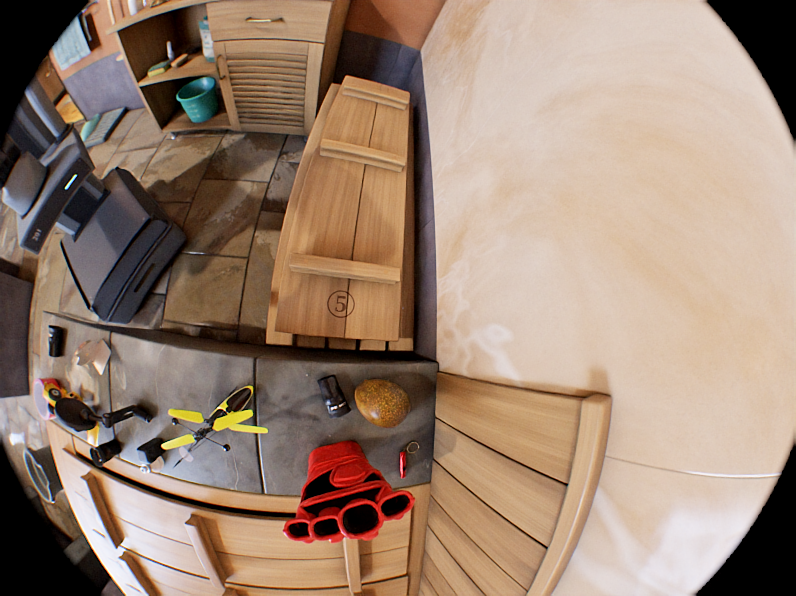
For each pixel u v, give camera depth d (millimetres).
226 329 720
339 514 152
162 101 511
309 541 135
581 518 96
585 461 115
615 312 141
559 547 93
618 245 140
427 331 495
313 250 421
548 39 157
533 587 83
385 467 346
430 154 558
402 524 312
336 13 400
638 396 107
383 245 474
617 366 132
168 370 252
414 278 597
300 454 305
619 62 87
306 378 339
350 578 218
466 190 388
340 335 409
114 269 388
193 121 676
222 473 245
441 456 348
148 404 220
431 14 535
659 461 70
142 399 217
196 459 233
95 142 427
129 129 574
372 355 733
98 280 347
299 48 462
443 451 346
